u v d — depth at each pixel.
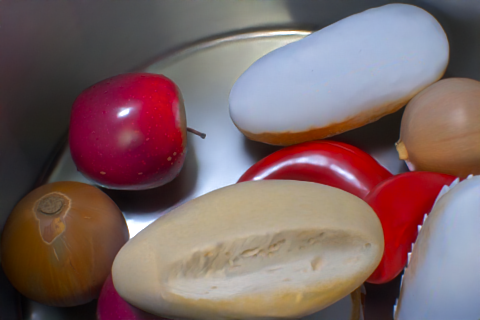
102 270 0.432
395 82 0.472
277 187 0.383
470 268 0.373
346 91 0.470
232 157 0.523
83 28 0.479
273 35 0.567
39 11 0.436
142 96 0.459
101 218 0.435
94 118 0.457
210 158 0.523
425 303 0.390
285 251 0.369
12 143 0.464
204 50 0.564
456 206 0.375
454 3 0.483
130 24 0.509
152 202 0.510
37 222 0.424
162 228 0.376
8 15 0.413
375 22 0.481
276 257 0.370
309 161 0.486
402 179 0.448
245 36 0.567
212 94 0.547
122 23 0.503
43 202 0.431
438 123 0.453
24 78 0.453
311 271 0.373
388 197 0.435
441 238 0.379
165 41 0.546
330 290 0.373
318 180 0.484
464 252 0.372
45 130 0.501
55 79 0.485
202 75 0.554
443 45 0.483
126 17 0.501
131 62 0.542
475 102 0.452
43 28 0.447
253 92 0.477
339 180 0.477
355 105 0.473
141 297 0.372
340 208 0.378
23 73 0.450
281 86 0.472
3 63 0.427
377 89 0.471
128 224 0.503
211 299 0.366
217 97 0.545
